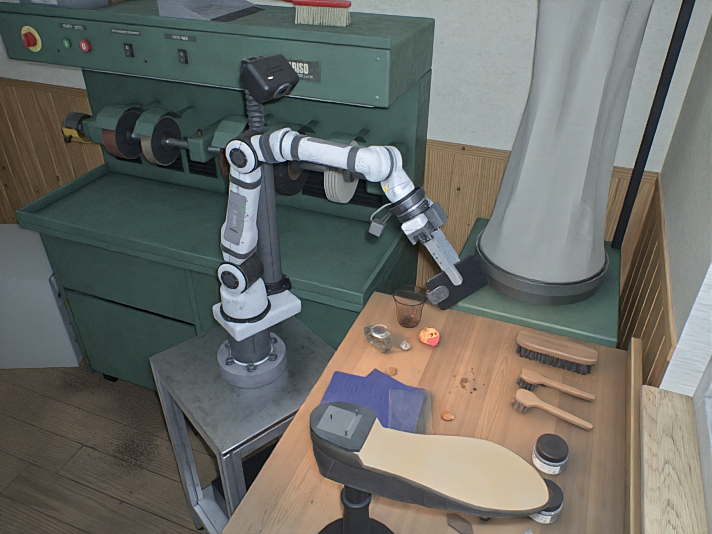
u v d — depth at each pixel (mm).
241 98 1867
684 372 1050
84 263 2027
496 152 1790
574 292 1453
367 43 1342
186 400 1363
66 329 2406
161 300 1972
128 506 1954
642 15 1185
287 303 1374
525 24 1579
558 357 1217
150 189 2138
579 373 1215
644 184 1681
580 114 1268
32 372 2484
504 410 1132
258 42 1444
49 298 2305
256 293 1322
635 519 896
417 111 1667
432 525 930
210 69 1537
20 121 2531
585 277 1454
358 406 734
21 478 2044
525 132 1376
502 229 1471
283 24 1557
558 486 938
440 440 702
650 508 876
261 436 1302
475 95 1730
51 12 1636
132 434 2207
